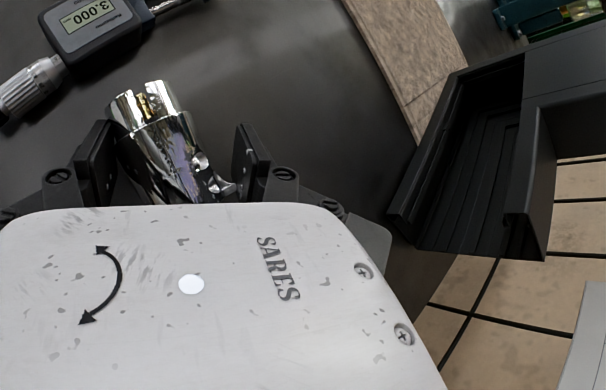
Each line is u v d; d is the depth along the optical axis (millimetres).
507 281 697
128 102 103
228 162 163
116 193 130
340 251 69
